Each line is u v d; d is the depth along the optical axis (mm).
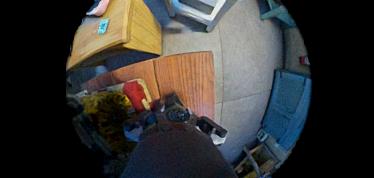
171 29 583
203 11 417
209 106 205
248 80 738
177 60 169
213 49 643
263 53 648
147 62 167
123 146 85
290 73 452
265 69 704
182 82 184
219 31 596
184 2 377
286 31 467
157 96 192
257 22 541
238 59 672
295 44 395
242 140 1085
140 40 291
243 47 636
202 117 128
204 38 614
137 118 86
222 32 598
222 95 776
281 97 590
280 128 533
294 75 386
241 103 818
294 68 504
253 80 740
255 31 577
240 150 1234
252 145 1241
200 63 173
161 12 525
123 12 94
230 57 666
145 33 324
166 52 640
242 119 901
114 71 168
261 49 635
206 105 204
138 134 66
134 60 643
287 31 450
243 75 720
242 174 1197
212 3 324
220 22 568
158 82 182
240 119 897
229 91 765
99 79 171
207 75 181
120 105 107
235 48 641
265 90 789
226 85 745
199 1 328
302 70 369
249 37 602
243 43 624
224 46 636
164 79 180
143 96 162
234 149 1174
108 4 76
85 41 94
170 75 178
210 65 174
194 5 382
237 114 865
